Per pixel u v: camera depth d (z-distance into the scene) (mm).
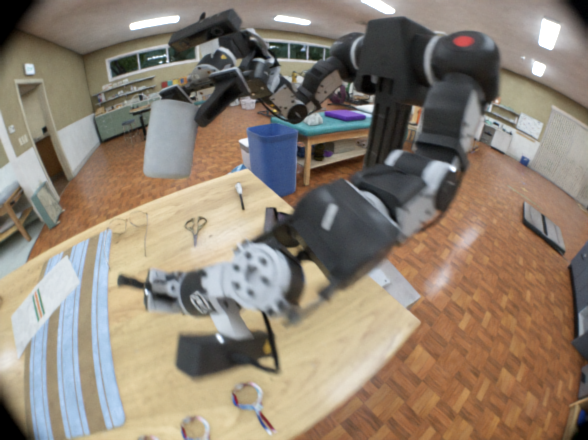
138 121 4809
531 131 3913
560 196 2980
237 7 3211
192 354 116
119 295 330
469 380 712
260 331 219
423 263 1390
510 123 4491
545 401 403
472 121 195
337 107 6581
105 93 3883
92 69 3152
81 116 3042
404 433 576
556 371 509
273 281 150
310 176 2340
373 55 301
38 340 179
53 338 202
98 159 3205
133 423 158
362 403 721
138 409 179
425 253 1468
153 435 155
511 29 1451
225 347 141
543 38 983
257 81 325
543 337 747
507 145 4590
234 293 157
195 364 112
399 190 173
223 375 254
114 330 270
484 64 153
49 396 112
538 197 2603
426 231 1671
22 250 1111
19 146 973
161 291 171
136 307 318
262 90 352
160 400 202
